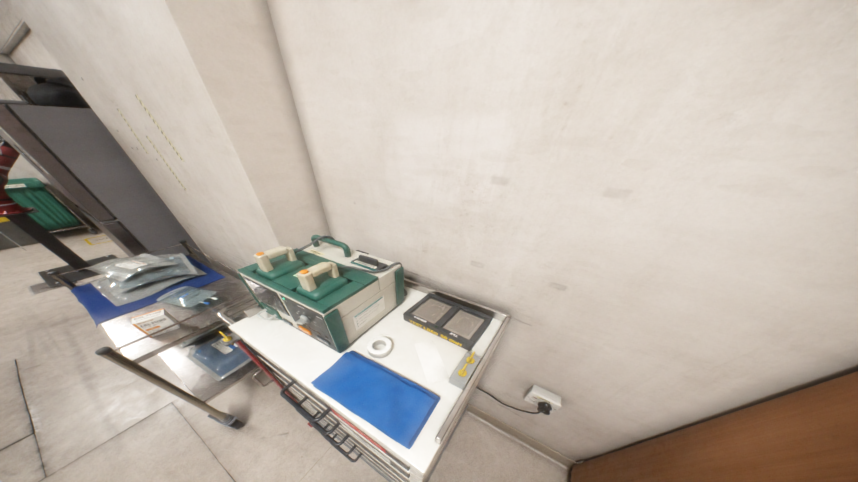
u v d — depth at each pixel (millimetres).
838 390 379
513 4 339
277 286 519
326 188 793
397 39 437
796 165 296
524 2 332
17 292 2064
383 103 522
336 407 462
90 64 726
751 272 376
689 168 344
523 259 570
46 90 999
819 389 400
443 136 497
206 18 465
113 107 833
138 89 662
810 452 374
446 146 506
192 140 674
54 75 1321
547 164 431
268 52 561
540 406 800
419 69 447
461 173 524
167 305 930
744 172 321
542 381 805
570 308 582
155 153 886
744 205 338
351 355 547
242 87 550
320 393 486
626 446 778
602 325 565
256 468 1033
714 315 435
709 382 513
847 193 289
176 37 459
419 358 565
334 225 897
